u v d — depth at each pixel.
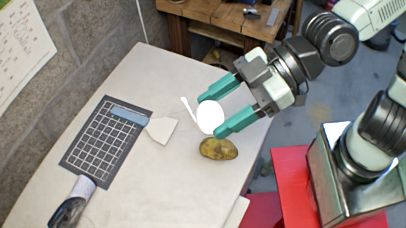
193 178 0.743
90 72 0.967
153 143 0.803
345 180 0.631
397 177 0.621
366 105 1.863
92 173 0.753
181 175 0.749
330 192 0.672
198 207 0.701
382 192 0.604
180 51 1.371
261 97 0.408
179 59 0.973
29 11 0.620
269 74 0.400
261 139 0.801
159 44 1.345
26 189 0.728
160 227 0.675
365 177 0.624
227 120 0.434
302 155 0.931
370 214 0.616
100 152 0.788
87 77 0.962
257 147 0.787
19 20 0.602
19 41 0.630
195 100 0.878
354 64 2.077
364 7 0.354
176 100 0.880
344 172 0.642
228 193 0.718
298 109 1.863
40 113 0.806
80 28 0.833
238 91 0.891
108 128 0.830
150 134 0.806
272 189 1.577
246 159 0.767
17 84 0.677
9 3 0.546
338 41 0.371
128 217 0.690
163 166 0.764
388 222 1.402
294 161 0.920
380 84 1.965
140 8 1.084
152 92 0.900
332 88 1.951
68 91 0.896
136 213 0.695
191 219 0.685
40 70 0.746
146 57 0.985
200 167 0.759
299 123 1.804
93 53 0.939
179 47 1.351
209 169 0.755
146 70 0.951
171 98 0.885
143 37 1.193
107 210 0.700
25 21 0.622
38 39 0.689
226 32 1.240
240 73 0.437
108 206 0.706
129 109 0.864
